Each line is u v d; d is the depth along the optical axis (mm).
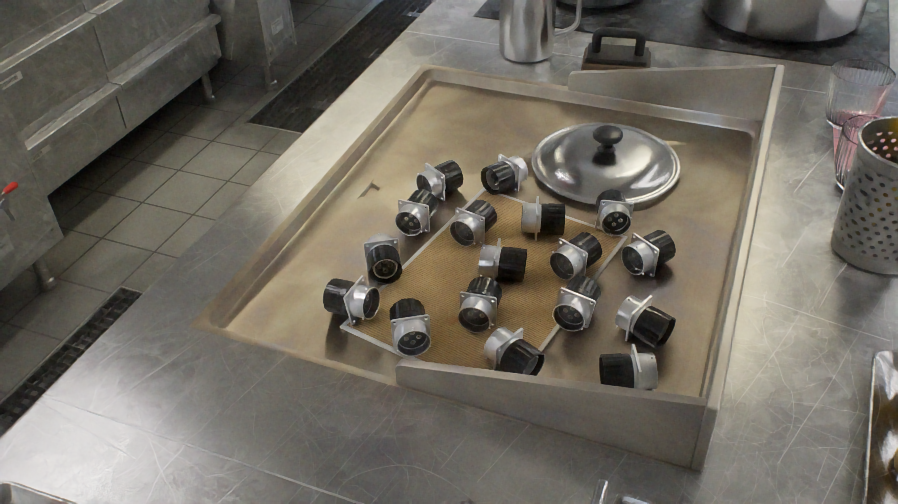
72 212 2714
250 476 782
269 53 3120
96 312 2344
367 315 962
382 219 1121
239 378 877
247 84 3359
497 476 774
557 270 1012
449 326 955
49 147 2464
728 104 1246
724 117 1262
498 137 1272
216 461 796
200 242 1057
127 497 768
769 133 1050
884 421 805
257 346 913
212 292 983
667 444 765
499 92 1379
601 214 1062
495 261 980
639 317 910
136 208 2721
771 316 926
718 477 766
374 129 1264
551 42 1407
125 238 2600
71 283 2441
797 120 1243
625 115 1311
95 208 2728
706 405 719
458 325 956
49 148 2465
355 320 962
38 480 785
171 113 3195
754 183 968
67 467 795
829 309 931
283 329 963
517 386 794
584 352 922
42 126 2439
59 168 2519
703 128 1275
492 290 946
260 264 1034
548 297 988
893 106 1266
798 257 1002
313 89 3339
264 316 981
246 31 3067
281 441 812
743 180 1165
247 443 811
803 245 1019
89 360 904
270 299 1004
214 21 3011
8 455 808
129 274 2465
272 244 1053
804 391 841
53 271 2486
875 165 905
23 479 786
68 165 2550
